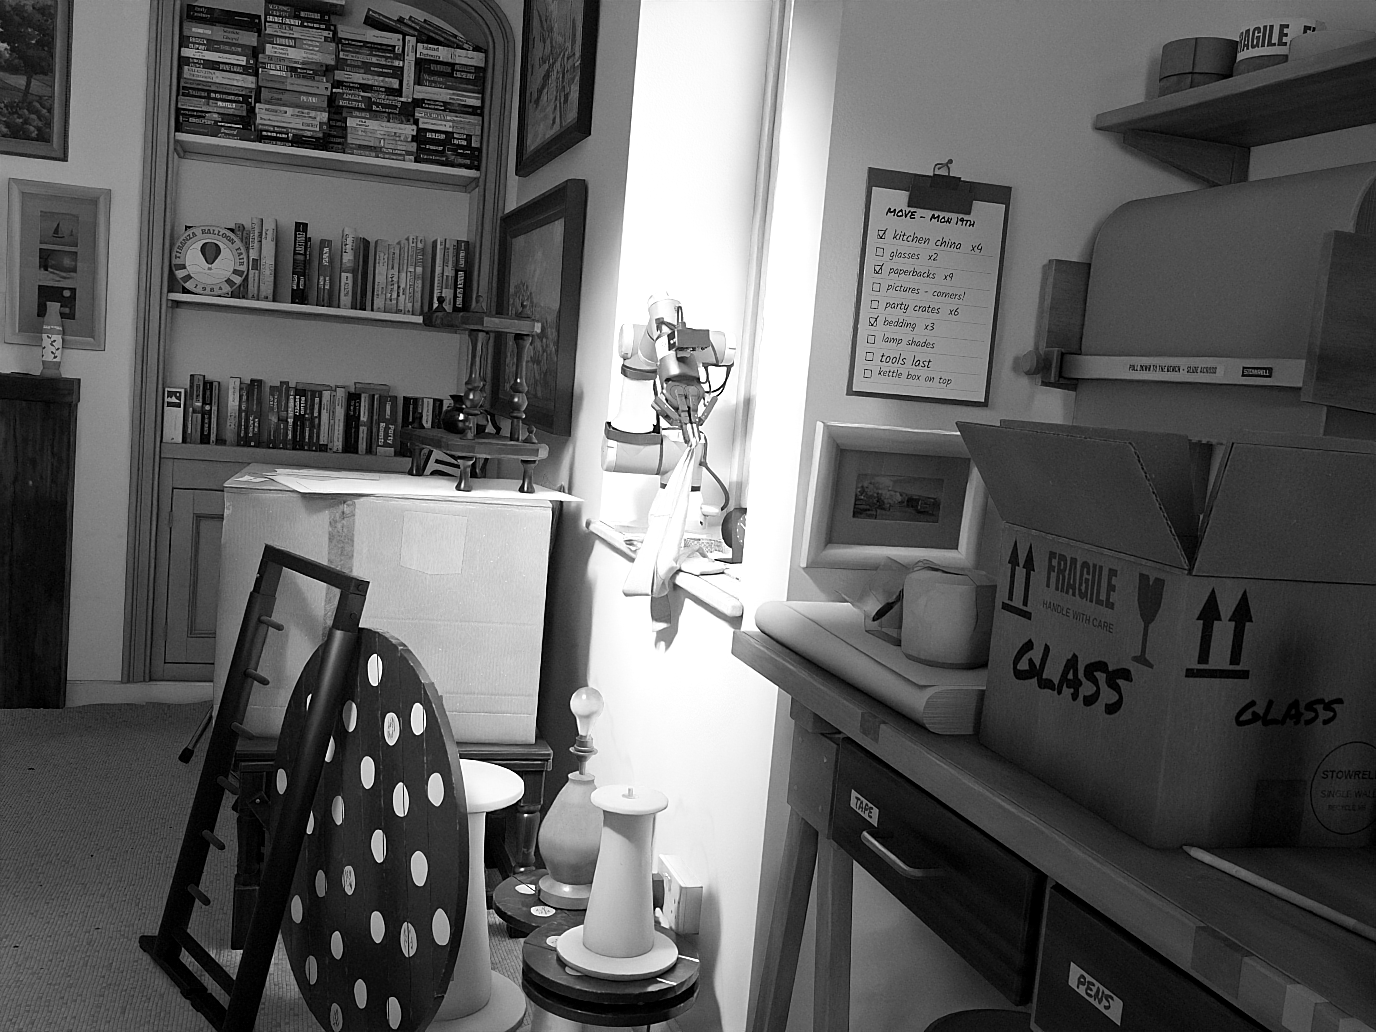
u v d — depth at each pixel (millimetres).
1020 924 1158
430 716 2194
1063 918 1097
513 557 2820
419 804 2207
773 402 2037
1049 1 1947
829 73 1891
